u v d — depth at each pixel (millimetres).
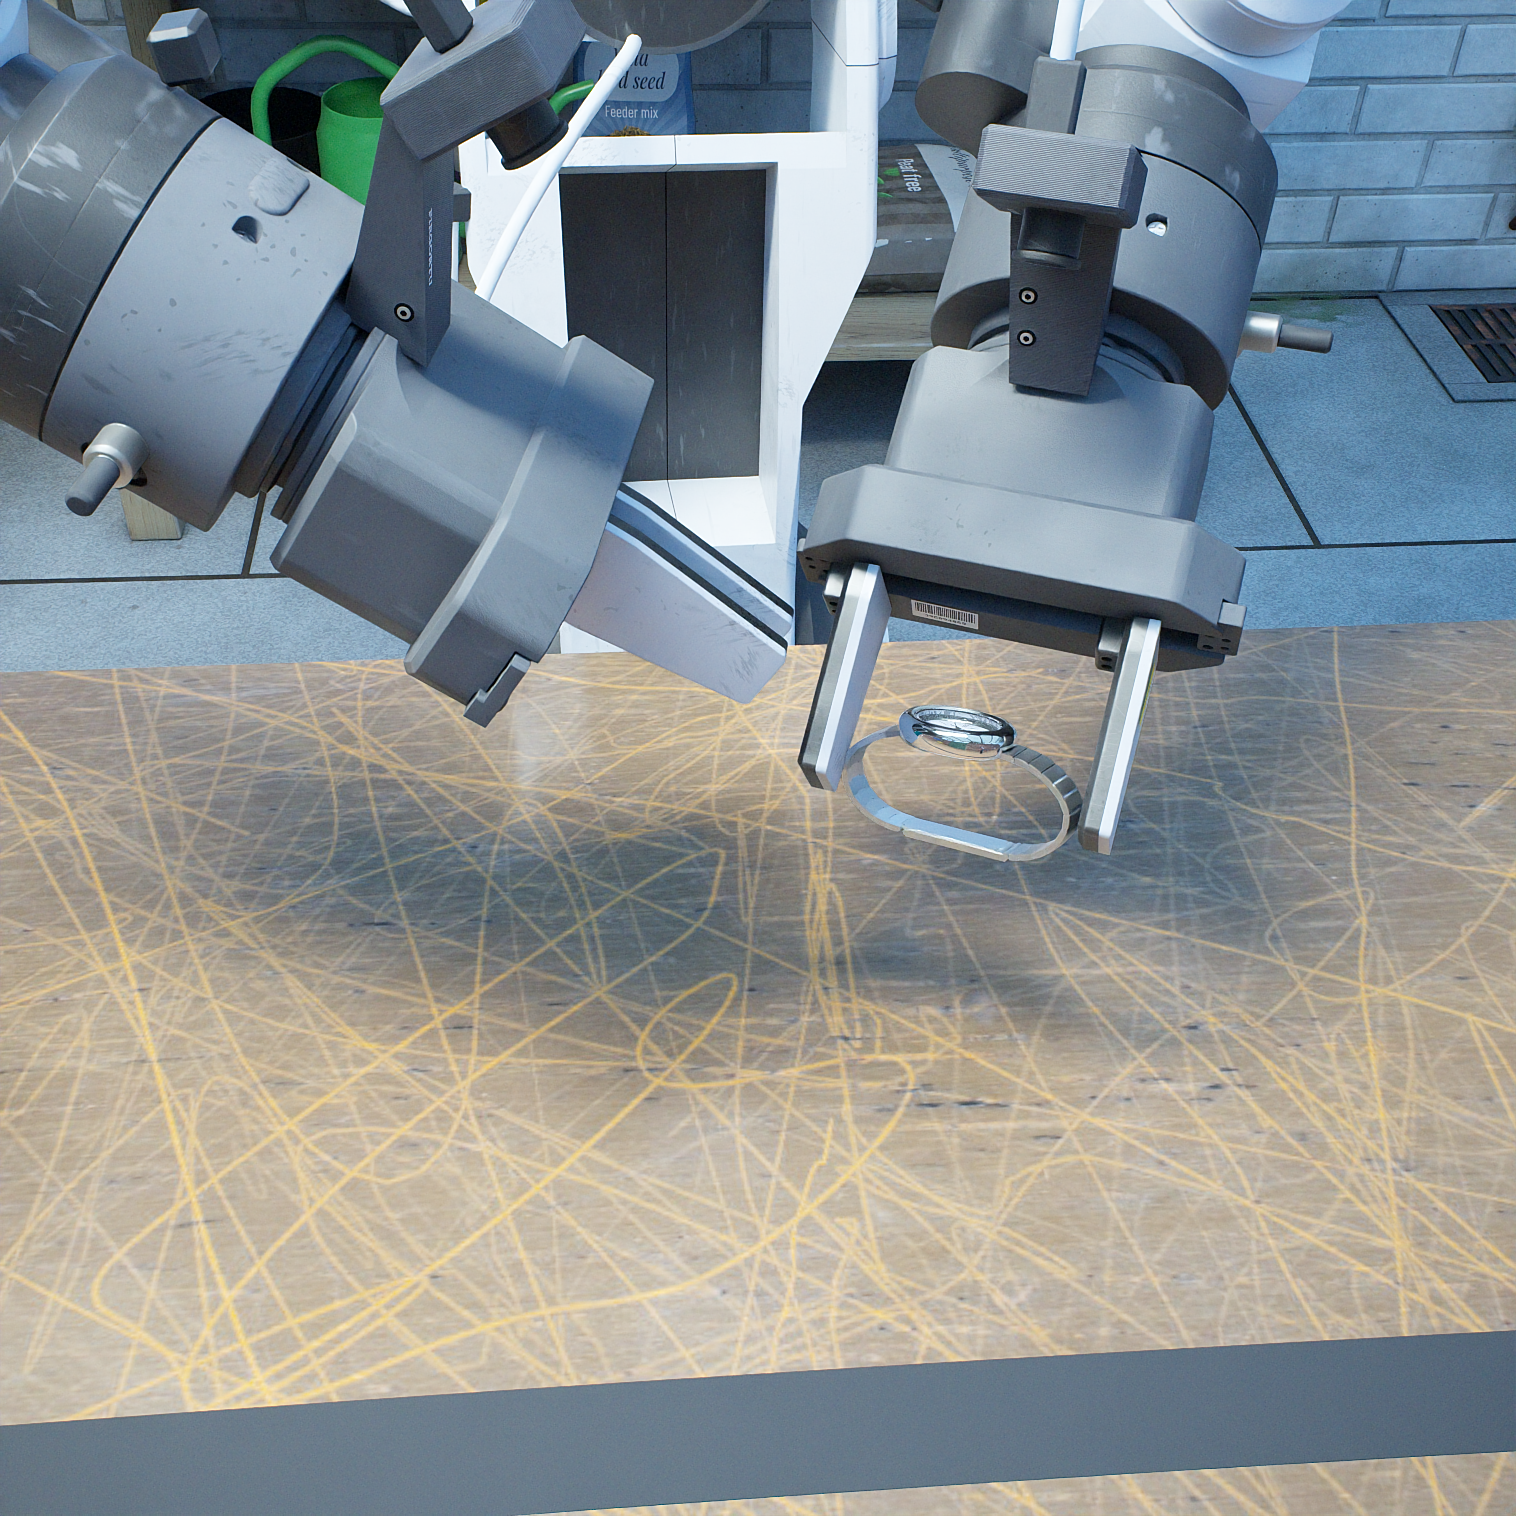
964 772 640
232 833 606
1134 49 511
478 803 620
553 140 388
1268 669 690
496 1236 490
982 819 622
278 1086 526
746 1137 517
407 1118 519
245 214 396
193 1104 521
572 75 2250
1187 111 493
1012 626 517
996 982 565
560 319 693
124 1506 431
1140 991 564
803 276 697
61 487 2089
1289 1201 506
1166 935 583
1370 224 2482
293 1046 538
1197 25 506
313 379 410
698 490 790
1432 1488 445
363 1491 435
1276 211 2457
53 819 608
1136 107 492
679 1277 482
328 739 644
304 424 417
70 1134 512
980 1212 500
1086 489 482
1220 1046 548
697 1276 482
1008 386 495
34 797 616
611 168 684
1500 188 2471
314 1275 480
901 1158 513
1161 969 571
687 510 777
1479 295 2550
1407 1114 531
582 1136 516
